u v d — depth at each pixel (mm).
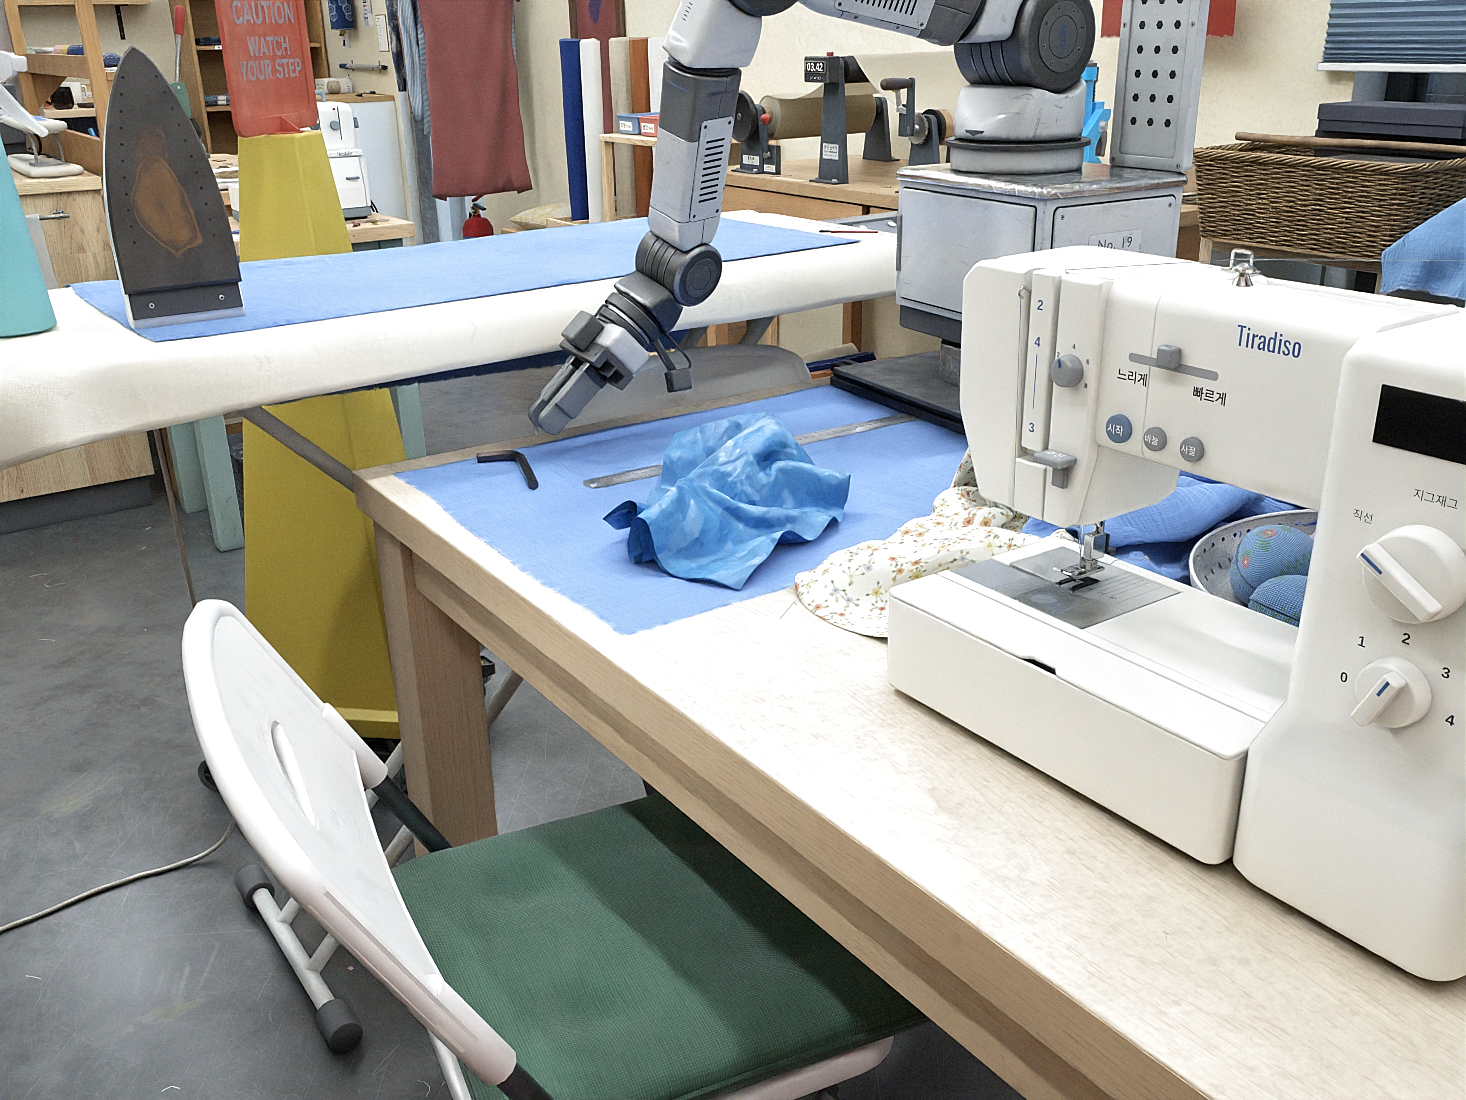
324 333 1336
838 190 3213
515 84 5501
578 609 1067
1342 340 644
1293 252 2462
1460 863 600
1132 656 796
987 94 1470
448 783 1498
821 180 3319
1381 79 2748
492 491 1341
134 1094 1579
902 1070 1590
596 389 1414
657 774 1015
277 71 1926
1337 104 2457
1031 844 751
